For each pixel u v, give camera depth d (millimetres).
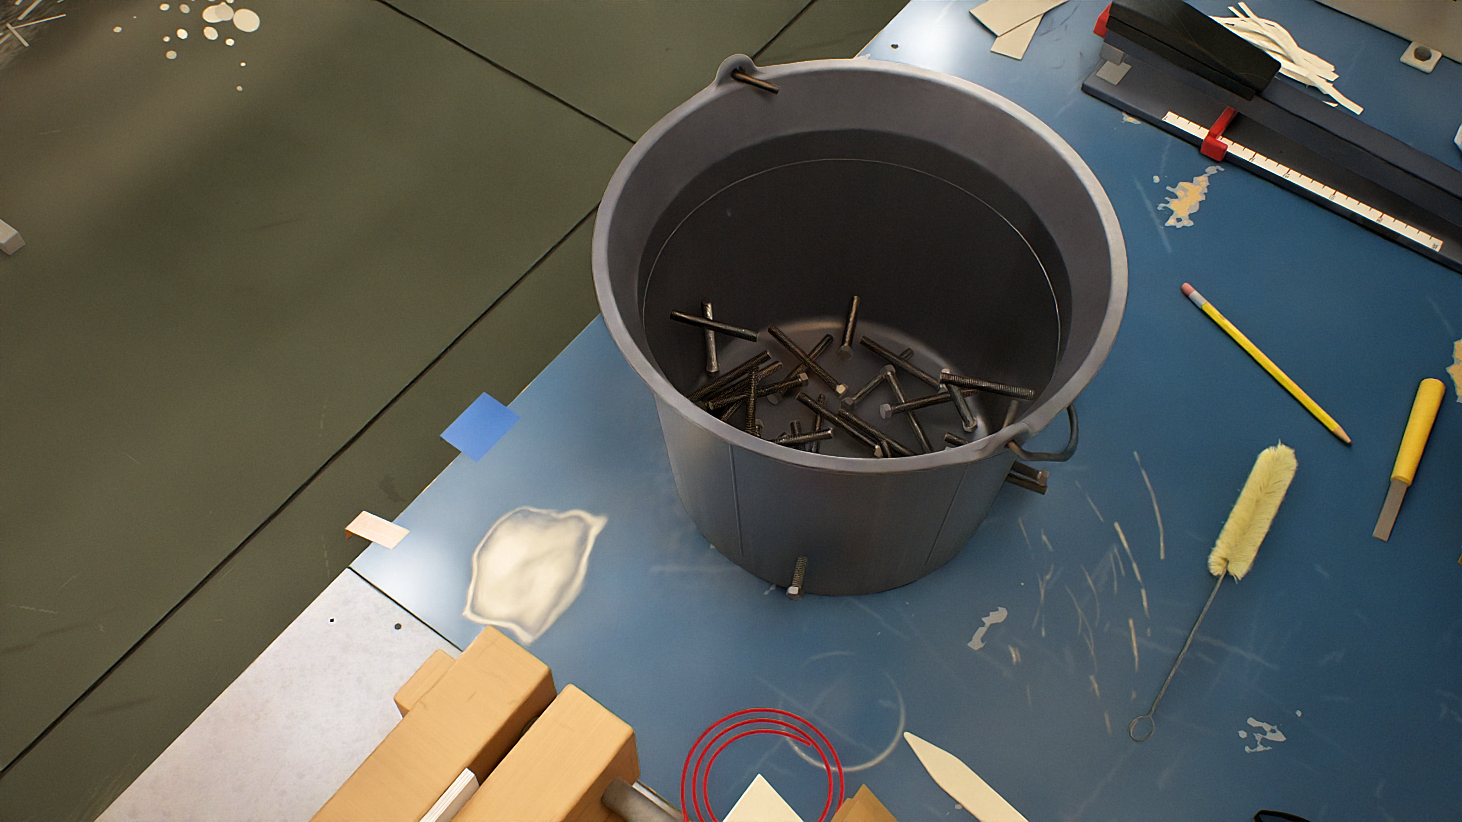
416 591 979
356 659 951
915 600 977
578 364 1083
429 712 752
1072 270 886
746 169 963
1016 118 912
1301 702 938
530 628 964
